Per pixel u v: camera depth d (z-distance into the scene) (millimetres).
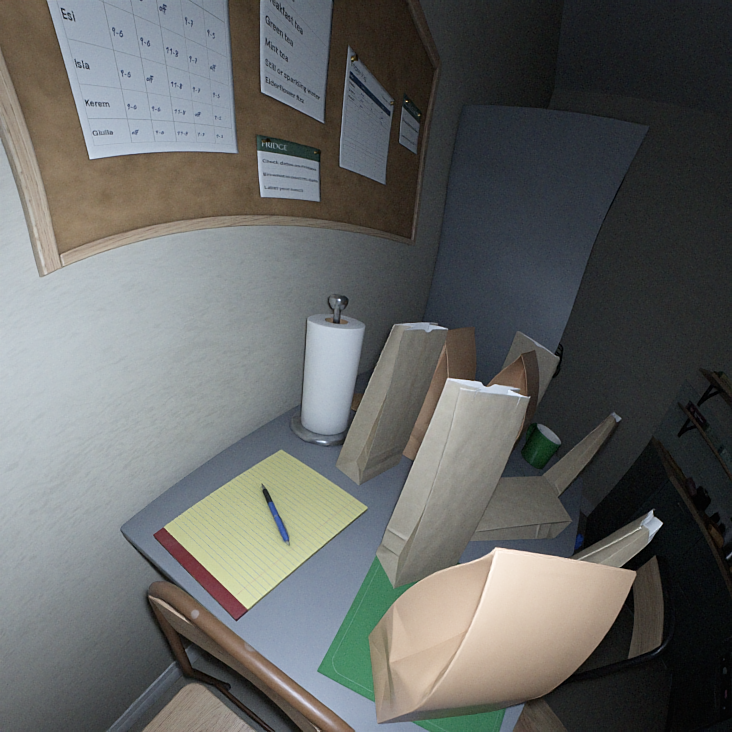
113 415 368
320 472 553
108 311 242
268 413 614
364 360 705
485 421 239
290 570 463
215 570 464
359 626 437
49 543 424
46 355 231
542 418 1356
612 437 1005
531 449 567
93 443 376
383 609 446
